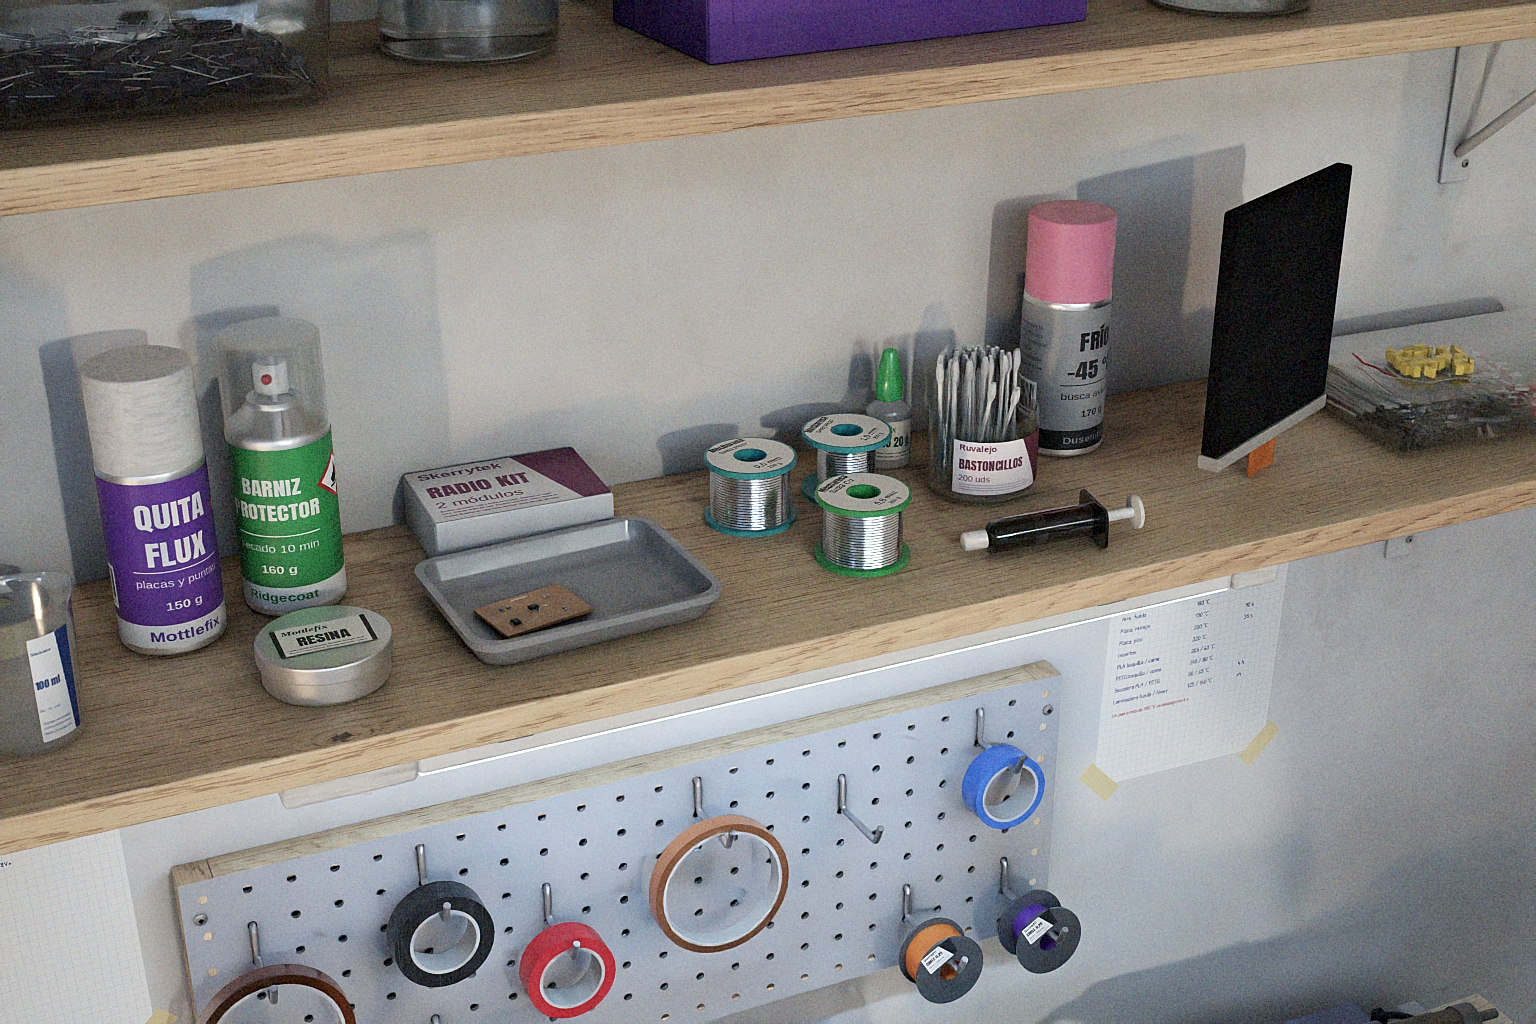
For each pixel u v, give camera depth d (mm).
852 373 1224
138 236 1016
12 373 1016
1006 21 987
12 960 1143
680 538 1119
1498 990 1746
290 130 819
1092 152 1233
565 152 1092
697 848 1293
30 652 893
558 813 1234
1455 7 1038
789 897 1338
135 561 975
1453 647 1548
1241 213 1080
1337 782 1553
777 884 1274
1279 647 1469
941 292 1228
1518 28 1047
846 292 1200
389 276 1079
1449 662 1552
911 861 1371
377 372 1097
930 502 1161
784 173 1152
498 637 1012
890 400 1185
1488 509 1180
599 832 1253
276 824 1181
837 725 1302
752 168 1142
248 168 804
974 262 1229
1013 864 1412
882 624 1028
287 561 1020
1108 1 1055
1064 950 1373
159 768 907
